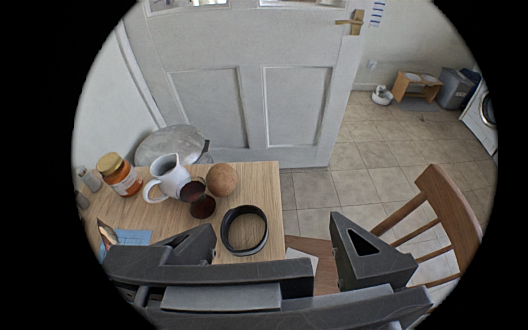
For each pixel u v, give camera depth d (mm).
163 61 775
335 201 1277
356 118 1915
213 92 935
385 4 1596
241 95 952
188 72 842
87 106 499
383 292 57
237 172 496
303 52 814
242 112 1041
